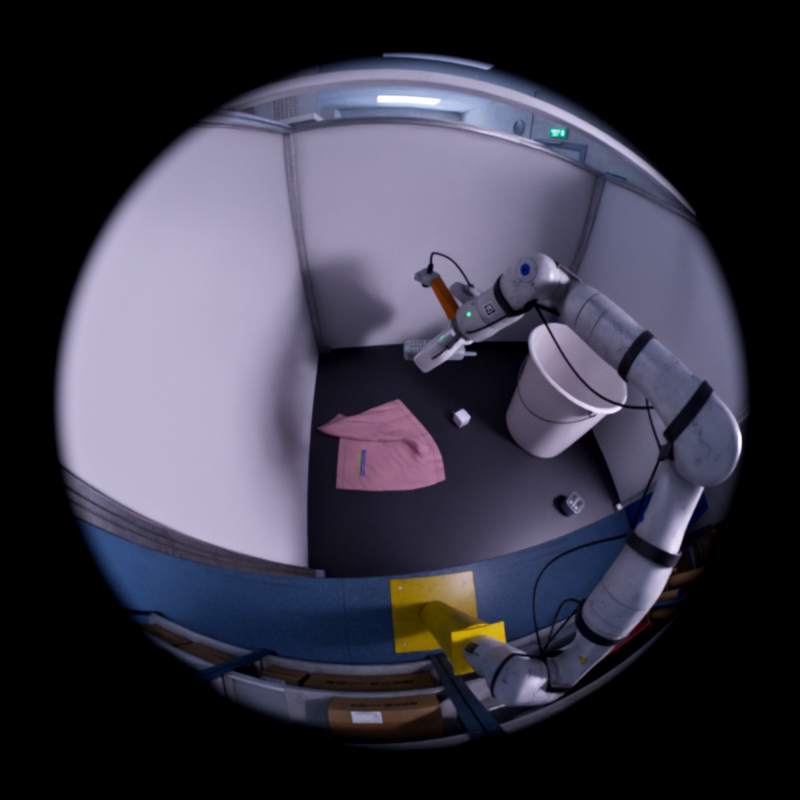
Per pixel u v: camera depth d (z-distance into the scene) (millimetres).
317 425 694
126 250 87
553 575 1145
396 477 614
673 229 255
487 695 468
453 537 531
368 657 891
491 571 1200
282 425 472
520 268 308
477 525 546
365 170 436
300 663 752
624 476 549
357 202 503
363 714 371
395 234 587
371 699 465
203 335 221
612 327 225
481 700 455
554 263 287
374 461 637
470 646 409
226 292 263
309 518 544
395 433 675
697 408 133
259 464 350
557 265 286
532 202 508
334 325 799
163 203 108
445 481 612
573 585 1084
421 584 1158
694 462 130
